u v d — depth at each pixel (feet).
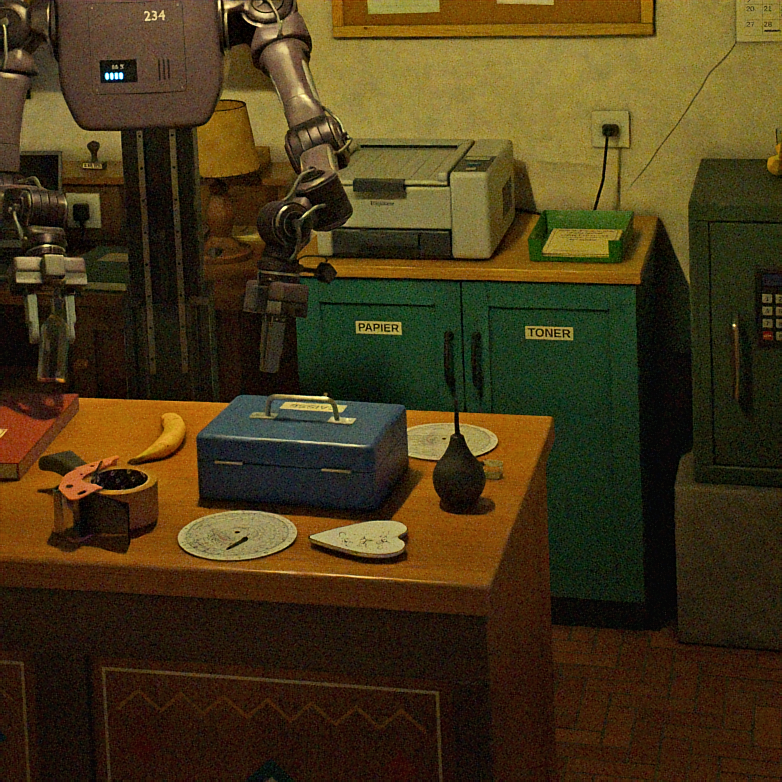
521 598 9.217
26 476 9.647
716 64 15.446
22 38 11.754
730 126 15.497
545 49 15.738
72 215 16.252
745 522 14.282
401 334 14.685
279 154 16.412
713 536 14.354
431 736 8.478
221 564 8.527
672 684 13.972
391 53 16.042
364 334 14.760
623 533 14.503
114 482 9.153
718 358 14.242
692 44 15.463
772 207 13.971
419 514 8.959
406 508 9.032
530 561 9.500
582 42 15.660
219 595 8.501
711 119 15.524
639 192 15.747
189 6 11.659
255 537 8.751
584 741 13.260
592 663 14.305
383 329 14.713
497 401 14.597
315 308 14.791
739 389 14.098
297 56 11.499
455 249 14.597
